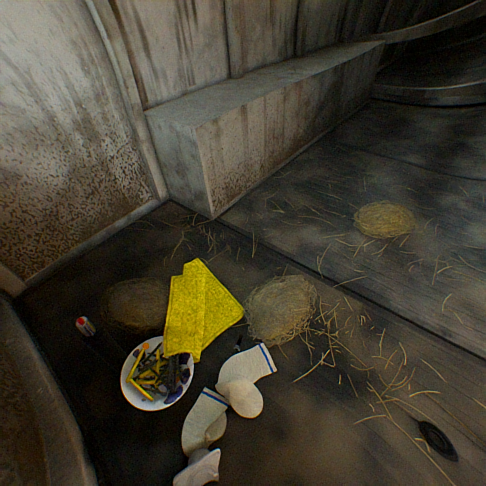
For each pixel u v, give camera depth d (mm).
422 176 1227
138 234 1081
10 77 738
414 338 686
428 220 1005
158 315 751
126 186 1134
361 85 1797
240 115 1006
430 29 1736
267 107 1110
